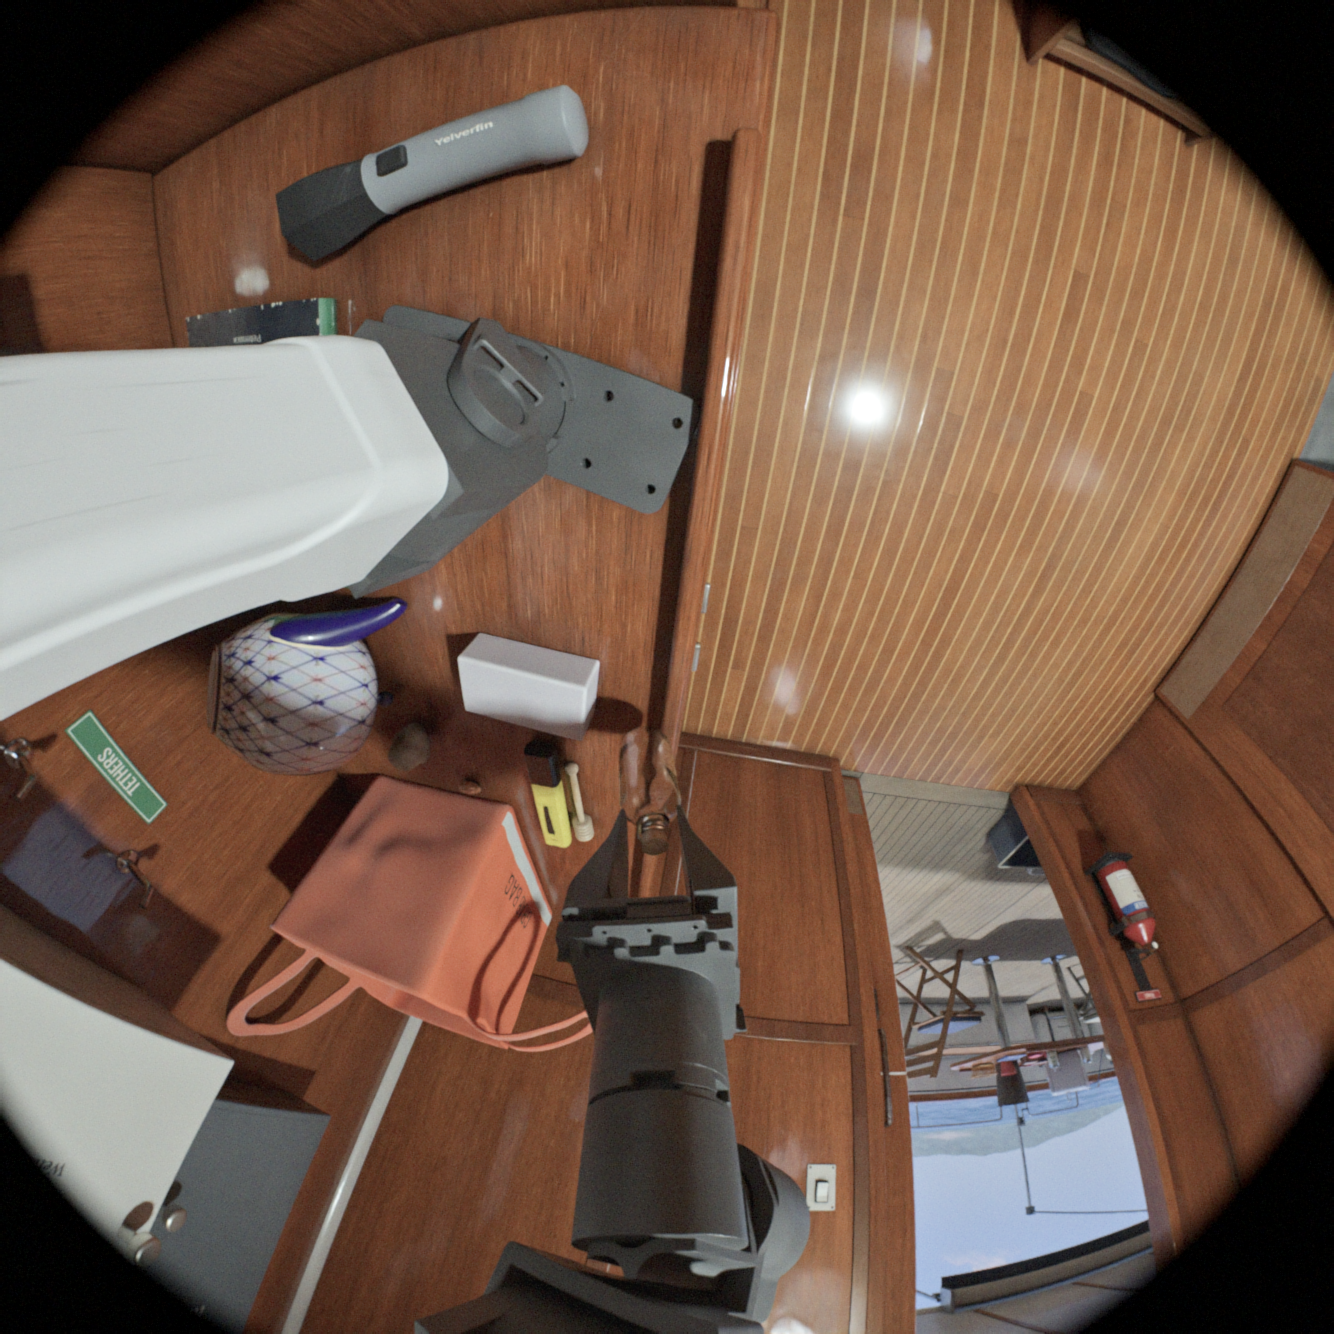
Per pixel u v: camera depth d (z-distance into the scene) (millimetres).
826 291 749
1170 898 891
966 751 1426
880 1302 364
